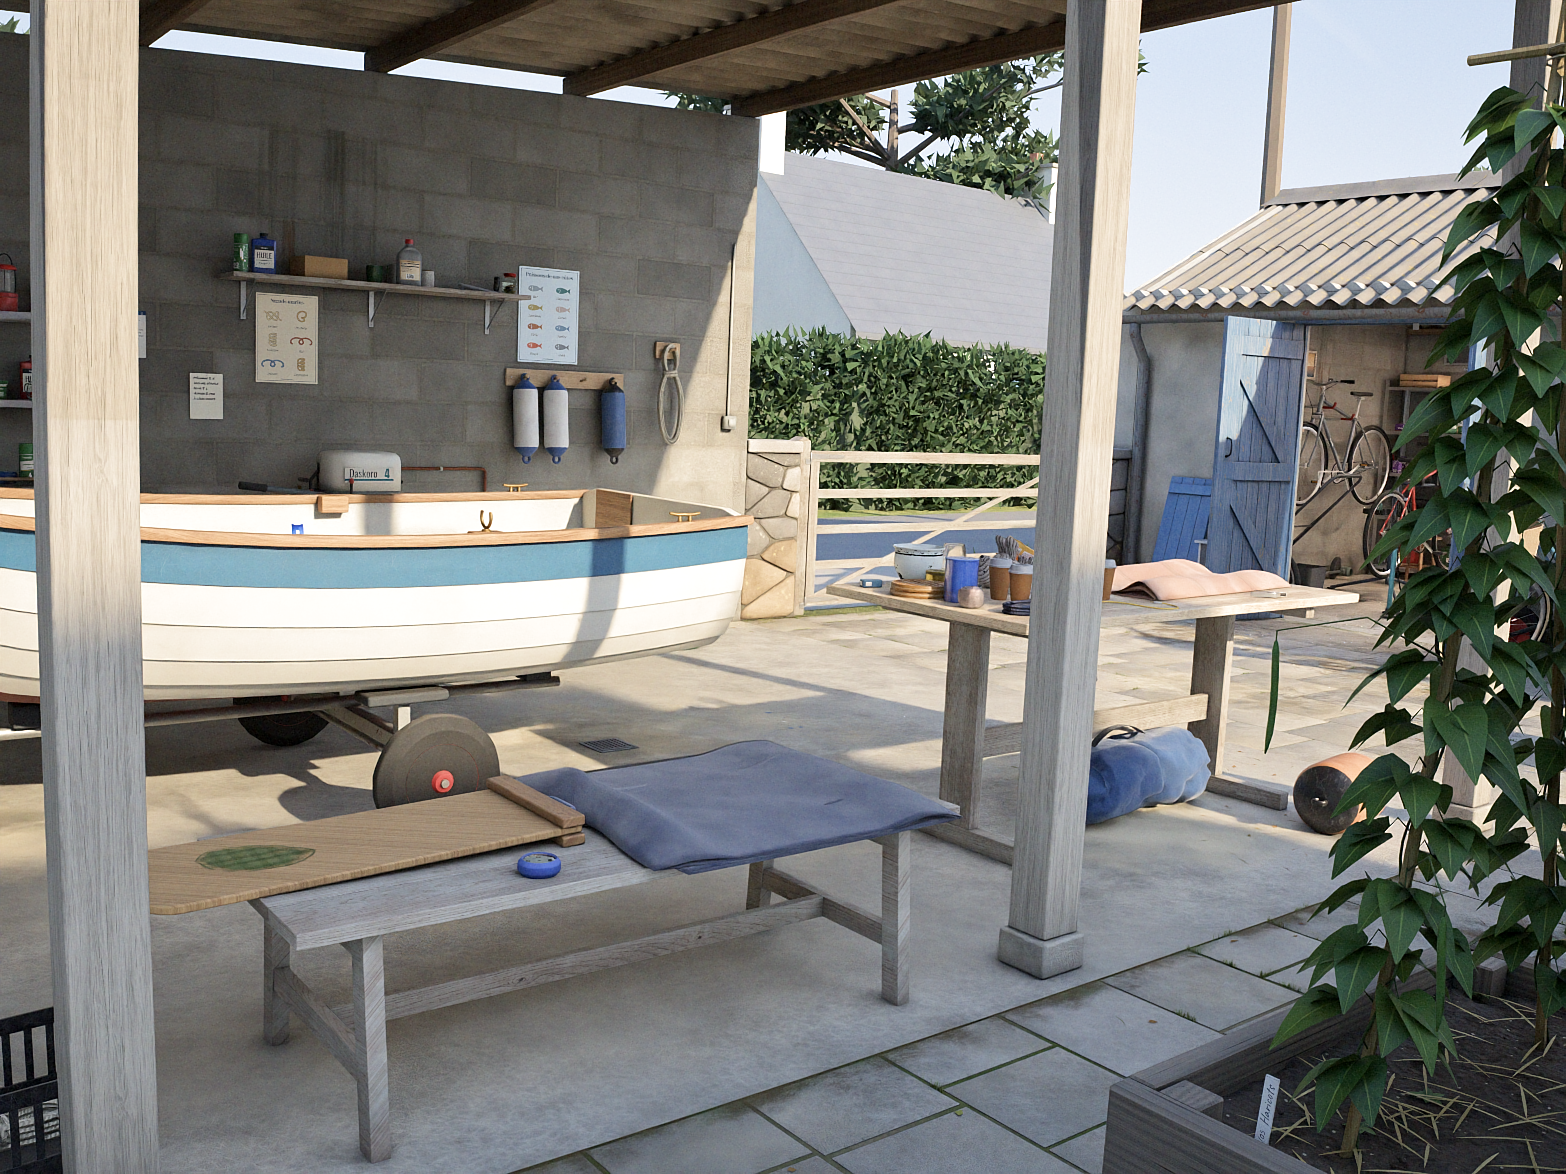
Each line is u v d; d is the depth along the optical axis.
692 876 3.918
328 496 5.049
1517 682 1.563
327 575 3.784
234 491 6.598
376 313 6.909
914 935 3.544
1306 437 11.556
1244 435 9.282
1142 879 4.044
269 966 2.760
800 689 6.572
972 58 6.675
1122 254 3.141
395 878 2.522
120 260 1.882
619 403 7.677
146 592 3.579
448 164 7.032
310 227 6.651
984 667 4.206
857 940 3.495
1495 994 2.124
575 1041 2.873
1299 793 4.581
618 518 5.378
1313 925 3.713
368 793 4.574
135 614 1.956
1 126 5.785
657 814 2.784
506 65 7.312
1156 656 7.907
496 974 2.793
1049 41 6.293
